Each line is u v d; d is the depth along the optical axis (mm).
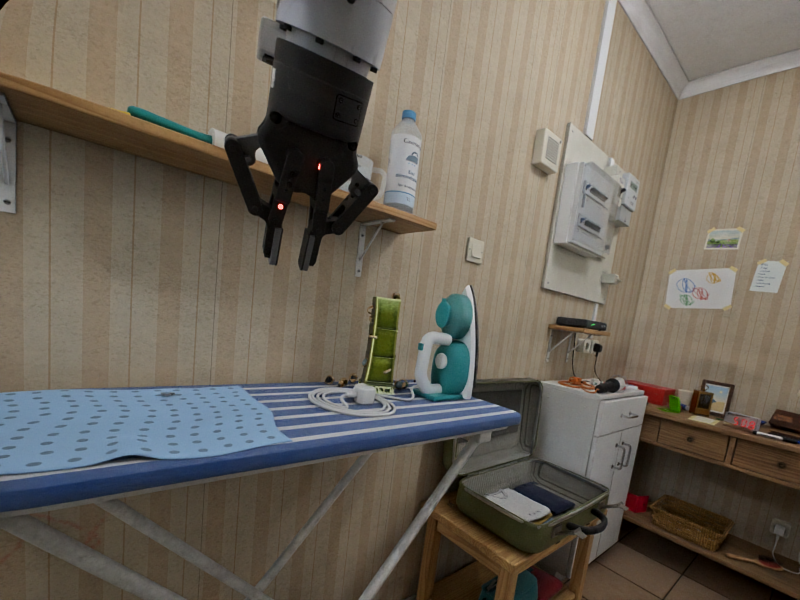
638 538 2081
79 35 583
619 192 1662
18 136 562
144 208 673
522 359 1548
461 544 1180
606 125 1655
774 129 1809
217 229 754
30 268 595
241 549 907
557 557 1575
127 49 622
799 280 1740
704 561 1939
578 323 1557
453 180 1135
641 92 1812
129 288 680
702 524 1894
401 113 978
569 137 1461
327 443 530
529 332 1547
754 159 1863
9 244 576
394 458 1182
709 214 1996
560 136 1448
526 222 1404
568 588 1437
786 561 1687
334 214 372
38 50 557
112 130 548
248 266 804
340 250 937
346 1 246
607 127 1664
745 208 1886
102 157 626
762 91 1842
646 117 1894
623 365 2278
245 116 750
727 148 1942
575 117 1491
